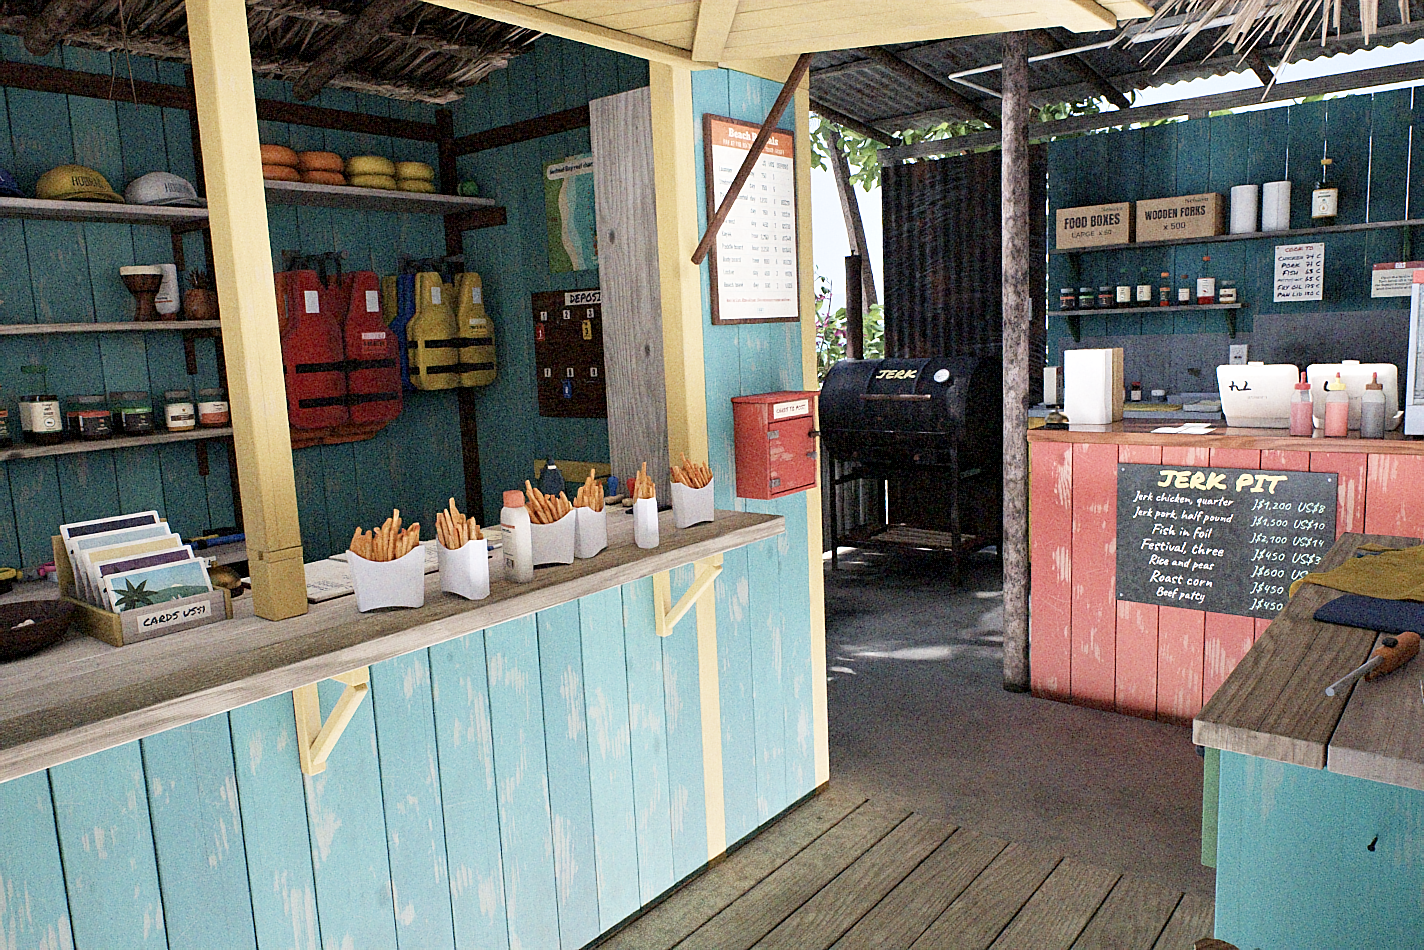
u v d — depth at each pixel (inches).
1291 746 41.60
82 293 107.34
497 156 135.61
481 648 76.01
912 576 210.28
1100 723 131.04
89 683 52.98
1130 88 202.63
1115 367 140.80
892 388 204.48
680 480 86.51
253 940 63.32
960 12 65.64
